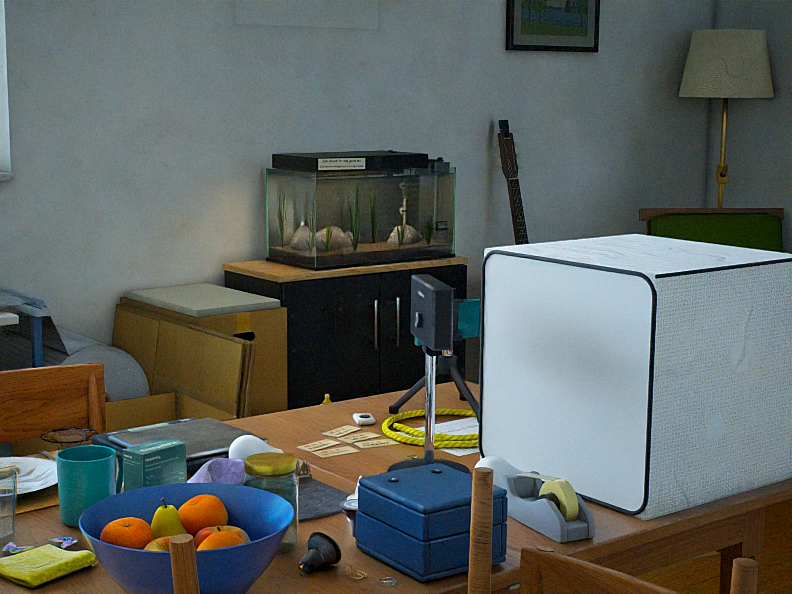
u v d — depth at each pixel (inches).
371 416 93.48
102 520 62.06
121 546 59.43
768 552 152.32
